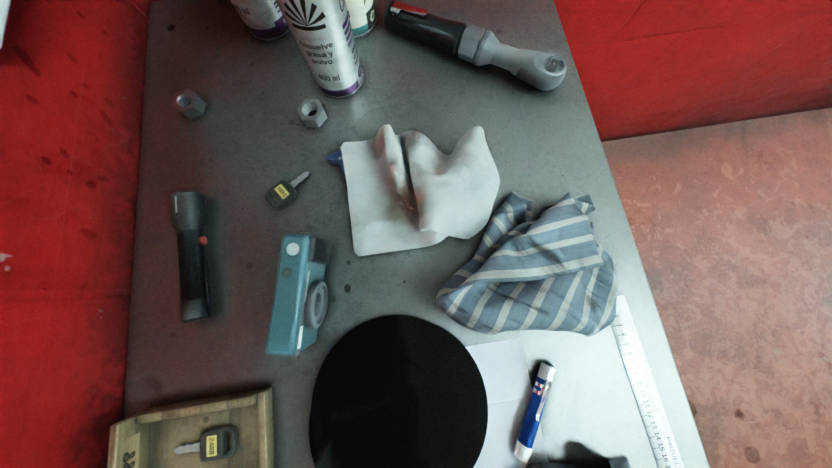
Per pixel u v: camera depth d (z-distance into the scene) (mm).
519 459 264
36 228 245
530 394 288
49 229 254
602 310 264
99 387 273
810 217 1201
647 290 310
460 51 355
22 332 226
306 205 335
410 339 297
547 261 275
